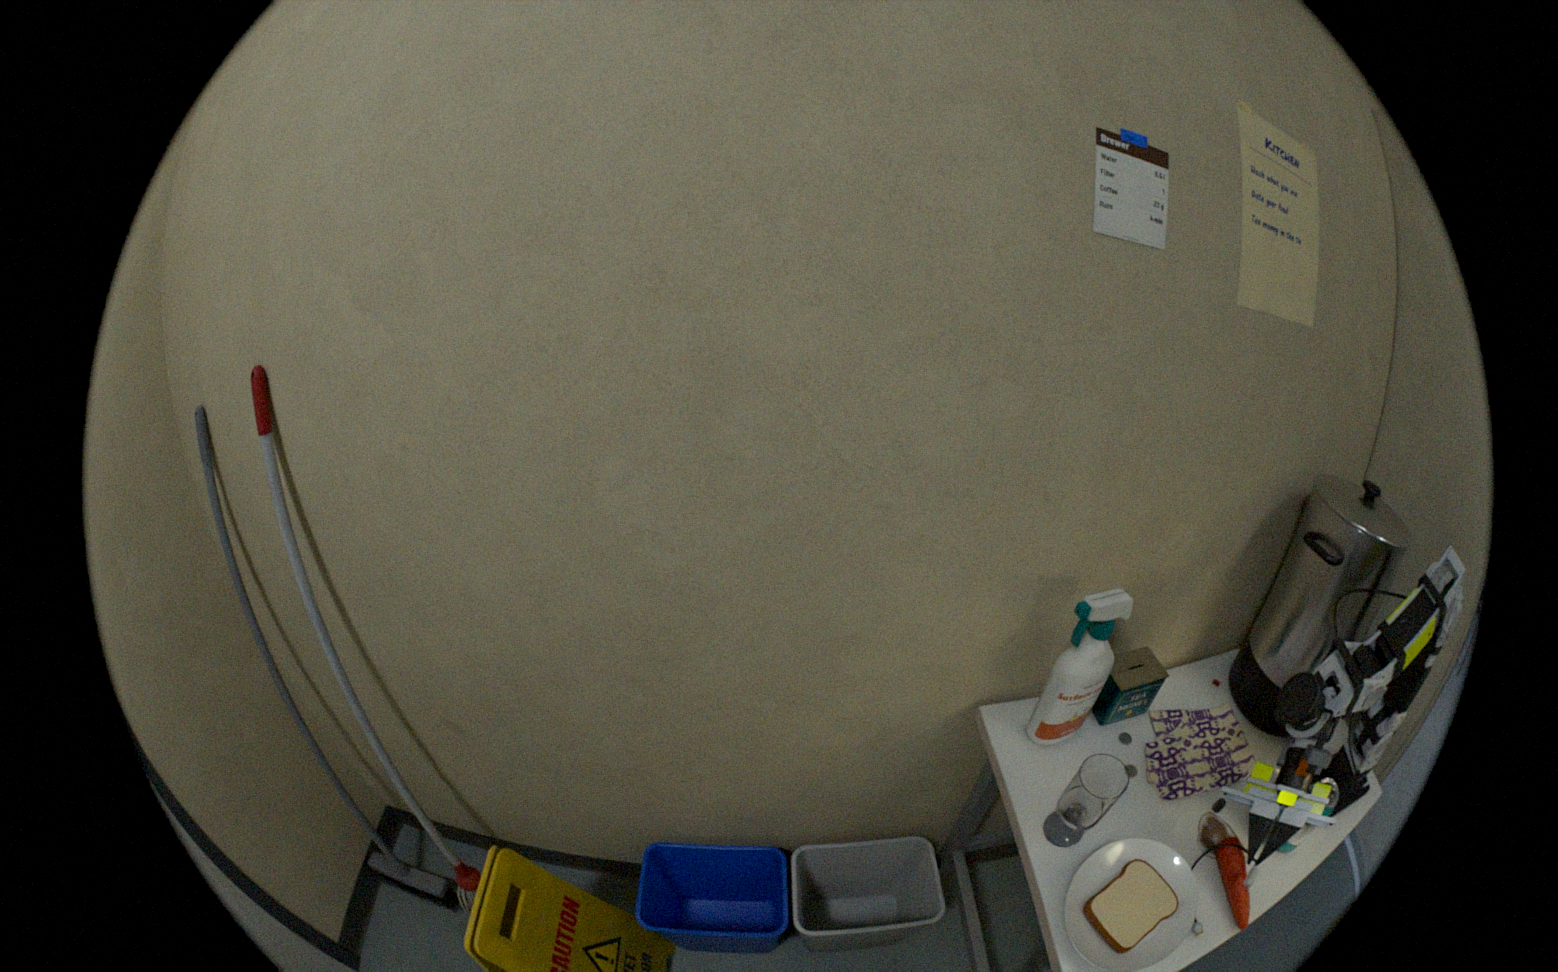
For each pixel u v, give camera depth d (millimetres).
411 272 432
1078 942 348
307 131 323
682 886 968
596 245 440
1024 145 400
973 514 580
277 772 616
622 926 747
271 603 646
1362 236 377
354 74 304
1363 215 358
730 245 447
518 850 1017
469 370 486
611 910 745
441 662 684
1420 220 229
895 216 437
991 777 730
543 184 408
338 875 667
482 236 425
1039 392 516
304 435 504
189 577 485
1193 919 312
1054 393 516
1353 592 396
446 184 394
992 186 421
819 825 900
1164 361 498
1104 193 416
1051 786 574
